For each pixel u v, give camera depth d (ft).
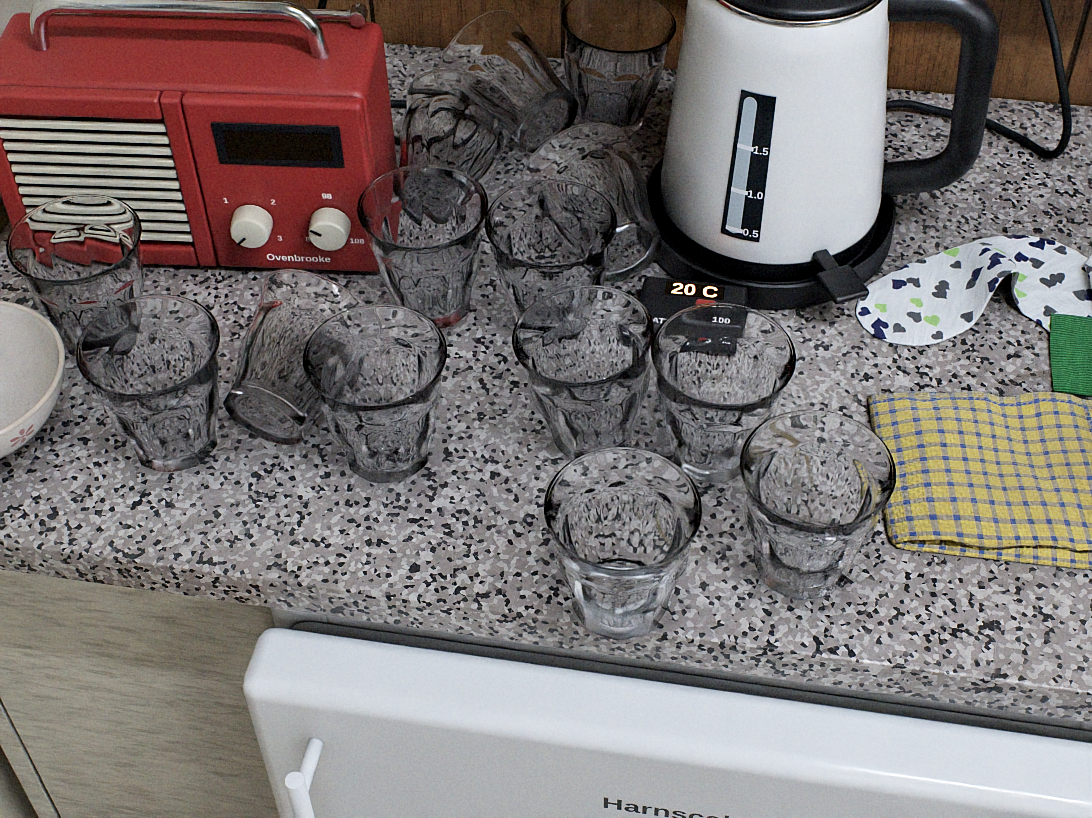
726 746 2.962
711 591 2.989
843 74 3.171
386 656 3.110
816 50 3.116
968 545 3.048
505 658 3.149
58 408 3.342
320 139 3.309
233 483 3.192
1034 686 2.839
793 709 3.014
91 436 3.286
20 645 3.648
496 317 3.514
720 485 3.169
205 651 3.520
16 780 4.472
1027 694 2.861
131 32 3.441
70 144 3.389
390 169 3.644
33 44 3.389
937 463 3.138
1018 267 3.588
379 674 3.081
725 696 3.039
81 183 3.459
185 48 3.396
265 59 3.363
